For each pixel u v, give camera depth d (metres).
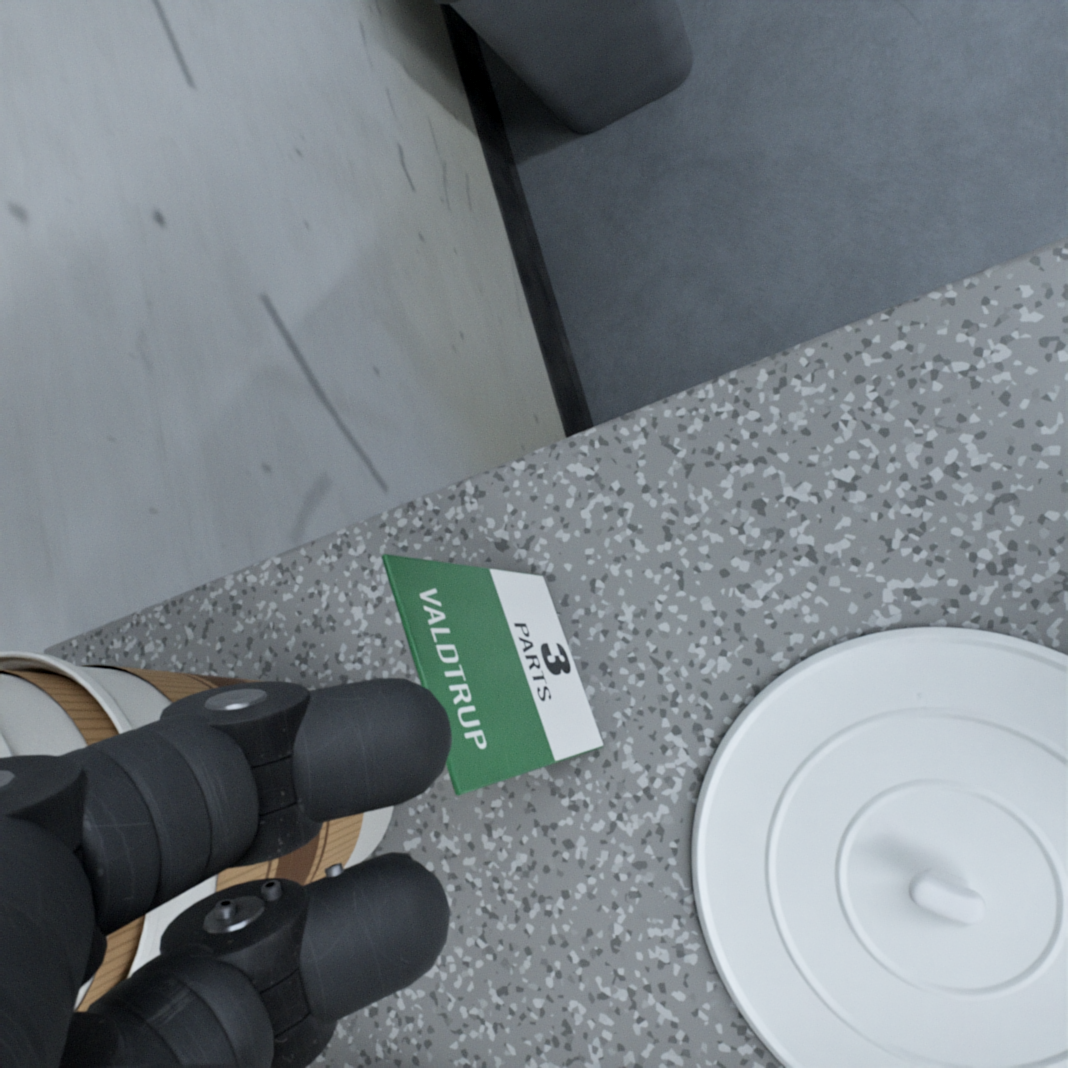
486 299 1.067
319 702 0.128
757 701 0.244
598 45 1.127
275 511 0.571
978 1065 0.216
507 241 1.223
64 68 0.532
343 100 0.884
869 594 0.238
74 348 0.466
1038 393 0.227
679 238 1.238
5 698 0.181
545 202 1.327
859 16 1.168
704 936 0.245
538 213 1.330
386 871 0.130
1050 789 0.215
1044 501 0.224
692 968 0.247
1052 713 0.217
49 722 0.183
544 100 1.225
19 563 0.396
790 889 0.236
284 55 0.800
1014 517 0.226
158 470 0.491
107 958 0.179
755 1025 0.236
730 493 0.256
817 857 0.235
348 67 0.923
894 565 0.237
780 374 0.254
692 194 1.236
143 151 0.573
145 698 0.210
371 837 0.280
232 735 0.118
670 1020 0.248
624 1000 0.254
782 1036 0.234
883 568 0.238
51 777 0.099
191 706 0.127
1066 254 0.227
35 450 0.424
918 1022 0.221
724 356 1.196
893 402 0.241
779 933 0.236
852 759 0.233
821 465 0.247
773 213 1.188
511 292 1.163
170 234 0.569
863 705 0.234
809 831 0.236
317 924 0.123
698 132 1.242
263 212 0.679
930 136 1.118
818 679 0.239
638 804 0.258
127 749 0.109
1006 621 0.225
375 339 0.775
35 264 0.461
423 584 0.208
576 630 0.271
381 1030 0.284
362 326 0.761
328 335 0.705
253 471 0.565
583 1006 0.258
